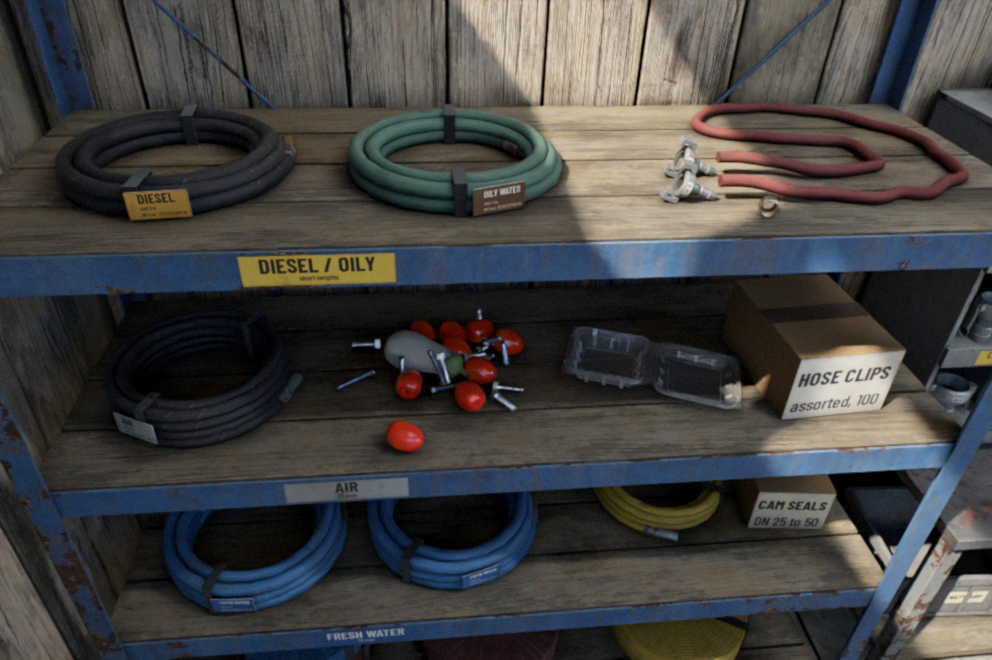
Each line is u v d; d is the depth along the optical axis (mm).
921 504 1420
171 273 930
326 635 1414
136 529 1717
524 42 1365
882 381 1292
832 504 1696
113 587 1587
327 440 1236
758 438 1266
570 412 1310
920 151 1262
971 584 1767
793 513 1602
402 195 1015
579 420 1293
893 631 1702
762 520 1617
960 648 1788
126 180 978
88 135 1107
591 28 1362
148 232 952
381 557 1524
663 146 1251
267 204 1029
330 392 1338
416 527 1611
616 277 1000
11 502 1207
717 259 999
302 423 1269
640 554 1566
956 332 1594
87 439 1224
